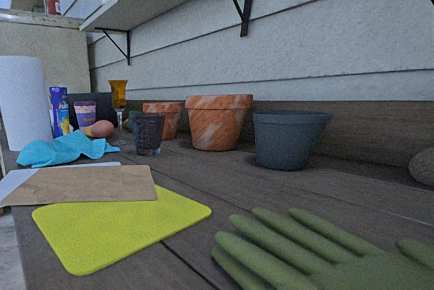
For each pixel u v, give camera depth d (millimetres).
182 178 380
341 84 477
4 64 541
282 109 550
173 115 664
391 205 272
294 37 527
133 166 443
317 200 290
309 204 280
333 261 153
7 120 597
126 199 300
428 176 314
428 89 382
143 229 235
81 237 225
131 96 1204
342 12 453
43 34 1271
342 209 266
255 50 607
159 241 226
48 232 235
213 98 486
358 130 442
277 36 557
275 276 141
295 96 552
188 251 204
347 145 460
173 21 835
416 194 297
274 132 383
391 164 413
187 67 822
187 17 776
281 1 529
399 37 394
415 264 144
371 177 359
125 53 1150
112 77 1333
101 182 366
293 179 361
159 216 259
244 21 598
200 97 502
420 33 372
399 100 397
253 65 616
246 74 636
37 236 234
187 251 204
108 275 180
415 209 261
